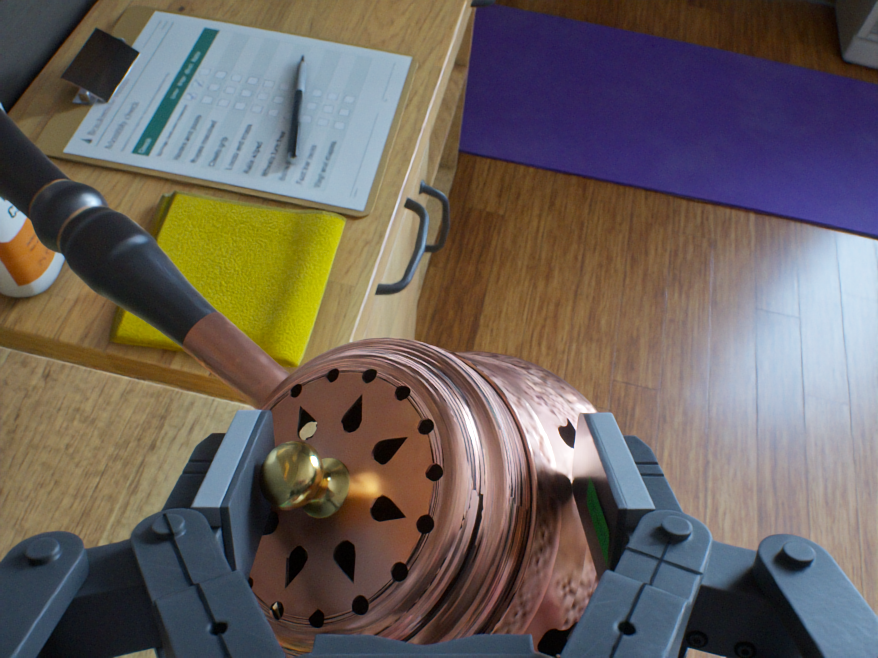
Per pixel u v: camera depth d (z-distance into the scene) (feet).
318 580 0.498
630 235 5.710
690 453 4.771
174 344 1.851
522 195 5.841
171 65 2.414
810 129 6.484
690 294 5.453
